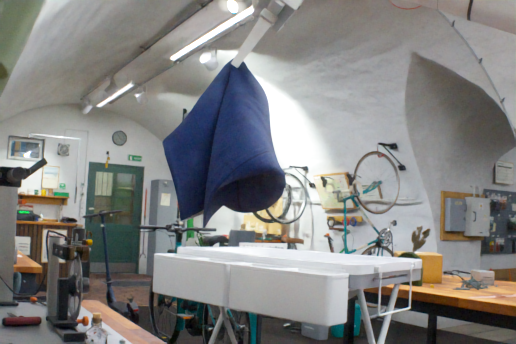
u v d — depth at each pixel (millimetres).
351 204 6709
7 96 6240
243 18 5153
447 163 5823
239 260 1908
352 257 2131
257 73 6386
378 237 5563
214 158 659
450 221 5696
